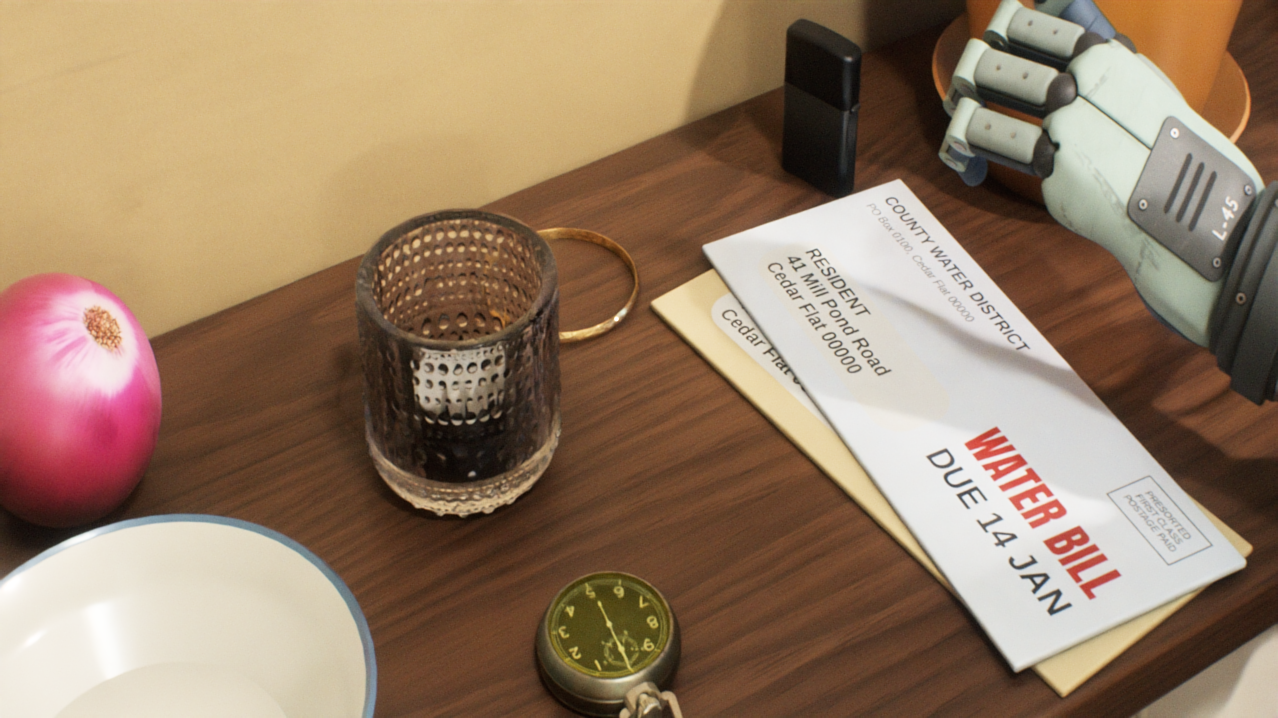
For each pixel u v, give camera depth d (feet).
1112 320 2.709
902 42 3.254
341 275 2.783
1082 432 2.504
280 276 2.792
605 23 2.944
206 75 2.605
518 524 2.411
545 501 2.441
